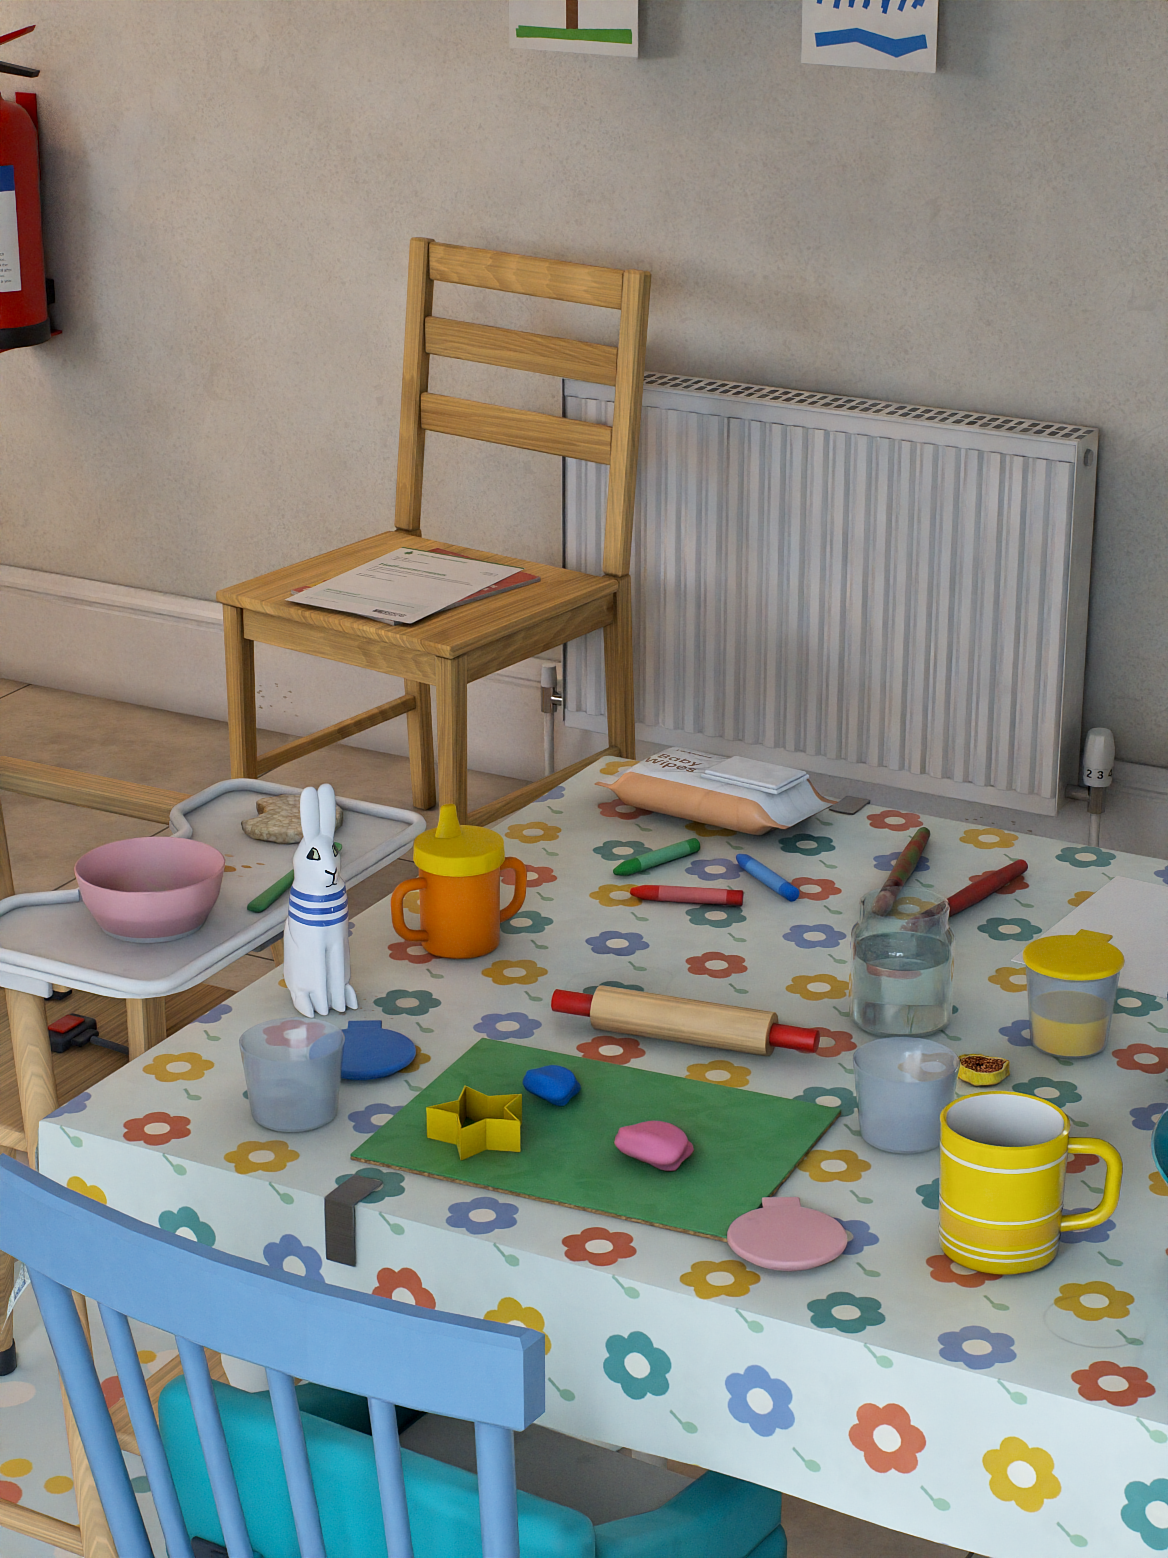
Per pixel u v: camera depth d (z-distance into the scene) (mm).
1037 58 4316
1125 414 4415
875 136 4464
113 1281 1891
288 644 4451
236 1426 2059
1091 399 4432
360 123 4860
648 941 2602
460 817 4356
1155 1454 1934
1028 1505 1988
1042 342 4441
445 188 4824
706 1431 2094
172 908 2590
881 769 4644
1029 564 4428
